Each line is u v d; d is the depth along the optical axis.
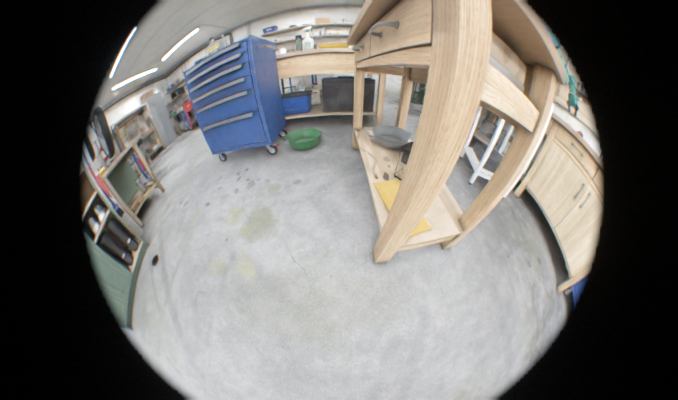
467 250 0.526
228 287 0.420
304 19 1.727
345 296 0.450
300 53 0.889
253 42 0.494
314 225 0.679
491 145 0.609
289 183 0.890
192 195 0.808
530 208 0.621
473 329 0.243
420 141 0.207
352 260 0.557
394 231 0.339
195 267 0.439
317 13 1.642
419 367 0.198
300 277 0.500
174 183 0.930
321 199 0.796
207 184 0.900
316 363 0.250
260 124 0.889
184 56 1.259
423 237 0.433
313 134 1.312
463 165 1.054
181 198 0.779
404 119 0.975
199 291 0.359
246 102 0.755
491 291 0.336
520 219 0.574
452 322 0.305
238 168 1.032
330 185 0.873
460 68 0.092
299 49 0.941
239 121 0.842
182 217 0.647
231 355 0.194
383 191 0.581
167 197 0.778
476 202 0.371
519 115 0.115
